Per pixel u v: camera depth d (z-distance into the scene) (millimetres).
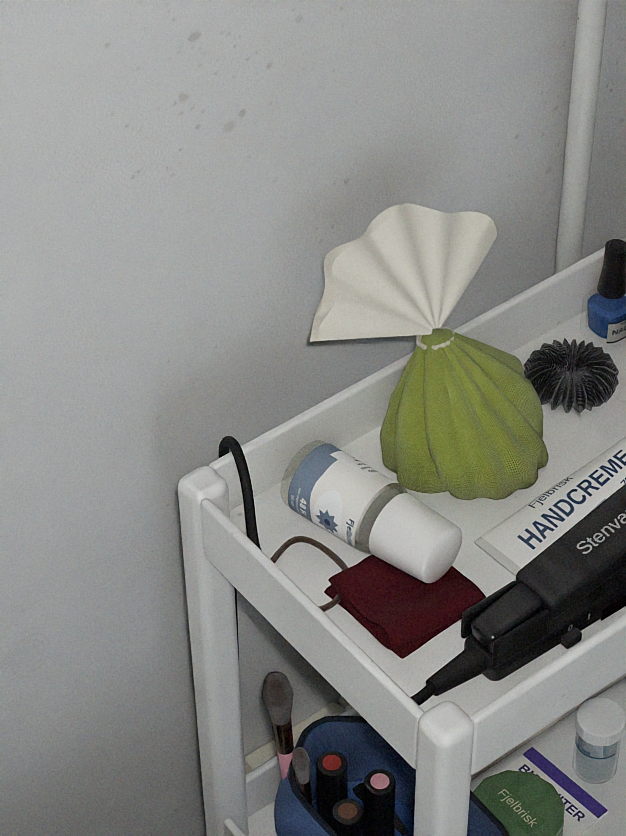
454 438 1168
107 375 1187
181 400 1242
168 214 1143
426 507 1139
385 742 1367
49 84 1036
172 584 1342
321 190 1213
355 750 1387
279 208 1199
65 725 1356
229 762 1314
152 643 1365
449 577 1146
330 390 1330
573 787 1411
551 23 1259
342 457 1161
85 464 1220
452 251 1191
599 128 1352
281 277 1235
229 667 1252
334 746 1376
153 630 1358
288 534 1176
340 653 1077
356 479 1146
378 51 1175
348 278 1161
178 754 1462
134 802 1461
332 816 1314
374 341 1330
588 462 1191
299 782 1300
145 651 1365
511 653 1084
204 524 1149
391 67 1190
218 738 1291
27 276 1103
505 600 1087
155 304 1179
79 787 1407
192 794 1504
